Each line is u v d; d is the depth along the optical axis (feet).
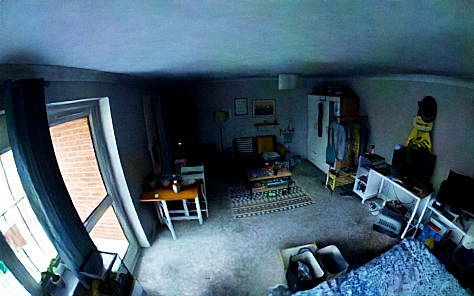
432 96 4.725
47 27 1.072
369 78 9.115
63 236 2.318
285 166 12.965
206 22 2.550
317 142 14.062
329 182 11.043
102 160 5.583
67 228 2.404
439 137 4.615
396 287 2.294
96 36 2.020
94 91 4.458
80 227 2.850
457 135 3.487
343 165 11.833
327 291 3.051
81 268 2.286
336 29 2.642
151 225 8.062
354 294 2.714
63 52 2.020
